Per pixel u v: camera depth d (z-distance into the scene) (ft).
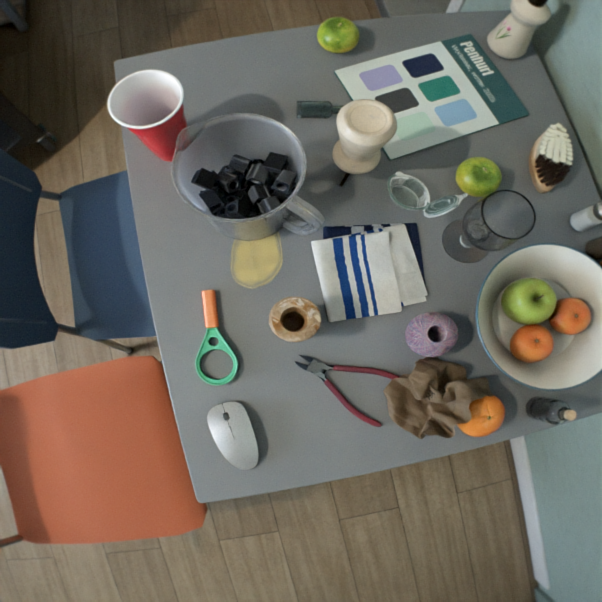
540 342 2.142
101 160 4.976
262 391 2.265
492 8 3.011
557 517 3.814
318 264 2.303
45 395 3.148
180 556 4.368
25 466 3.087
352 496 4.488
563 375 2.154
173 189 2.409
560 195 2.434
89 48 5.203
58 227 4.859
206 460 2.211
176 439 3.129
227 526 4.426
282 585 4.335
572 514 3.538
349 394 2.267
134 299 3.272
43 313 2.834
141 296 3.280
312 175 2.428
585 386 2.281
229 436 2.150
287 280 2.346
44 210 4.886
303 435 2.235
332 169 2.434
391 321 2.321
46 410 3.144
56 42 5.220
